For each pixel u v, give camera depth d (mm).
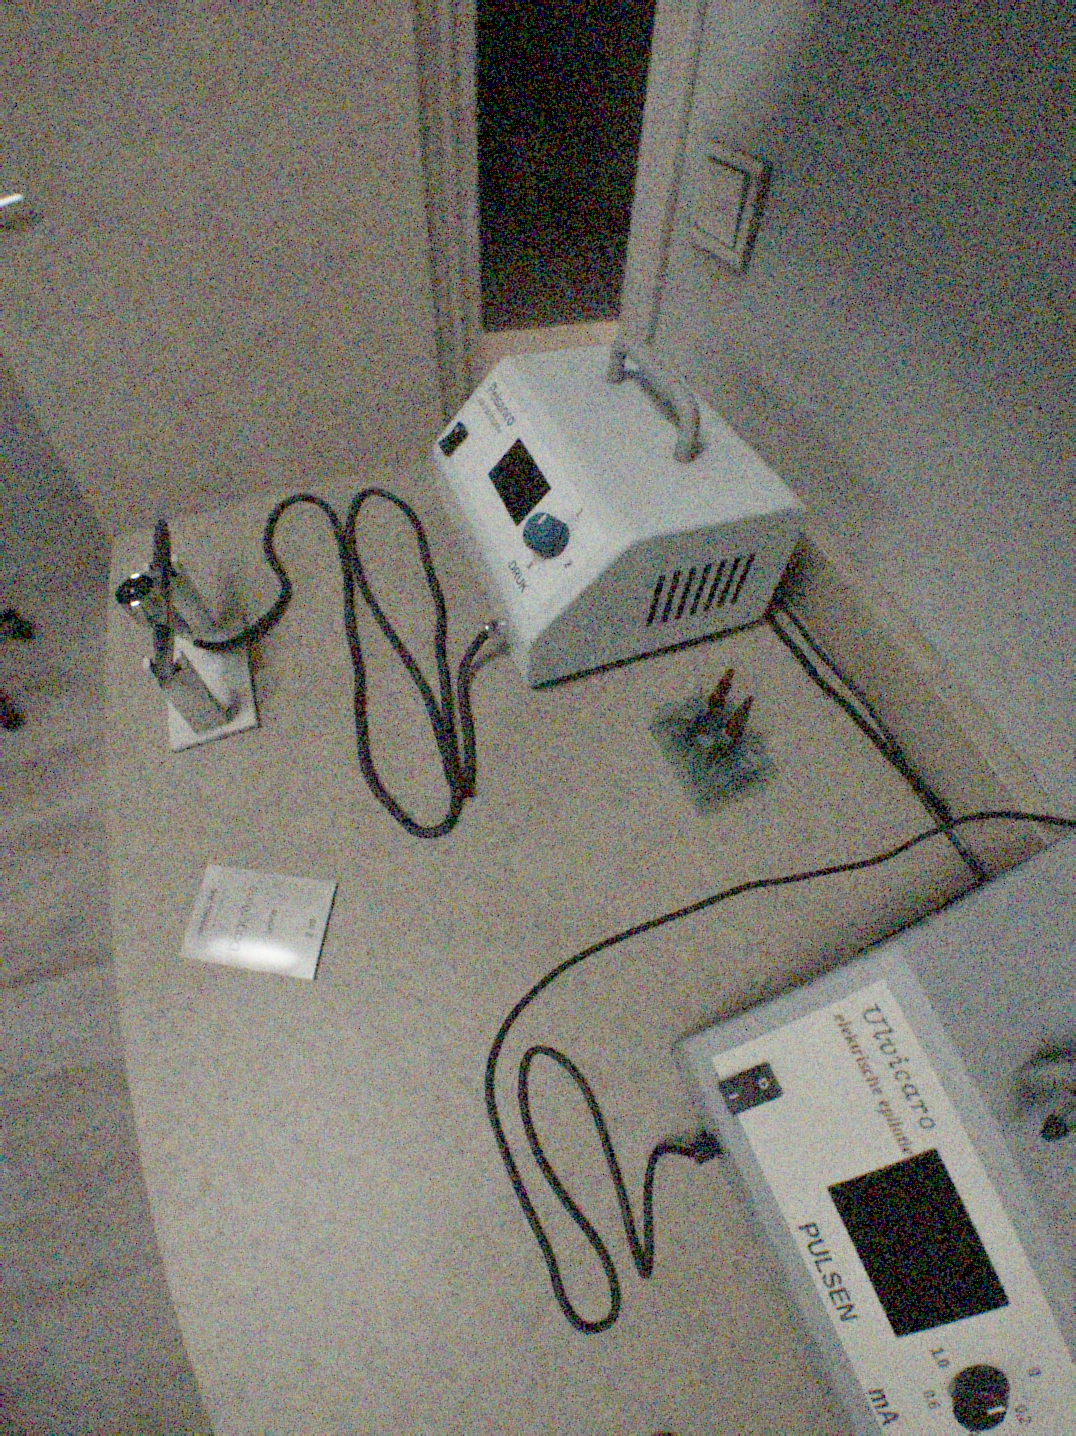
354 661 424
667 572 364
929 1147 204
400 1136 282
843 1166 220
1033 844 324
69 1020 1056
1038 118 197
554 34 2813
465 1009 316
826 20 263
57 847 1241
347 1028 308
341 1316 236
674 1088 300
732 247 419
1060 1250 167
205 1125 276
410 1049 304
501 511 403
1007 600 325
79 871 1217
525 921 343
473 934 338
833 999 239
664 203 467
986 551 328
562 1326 240
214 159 910
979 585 340
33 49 615
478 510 419
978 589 342
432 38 892
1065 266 223
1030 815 319
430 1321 238
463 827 371
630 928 343
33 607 1605
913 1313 187
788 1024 246
